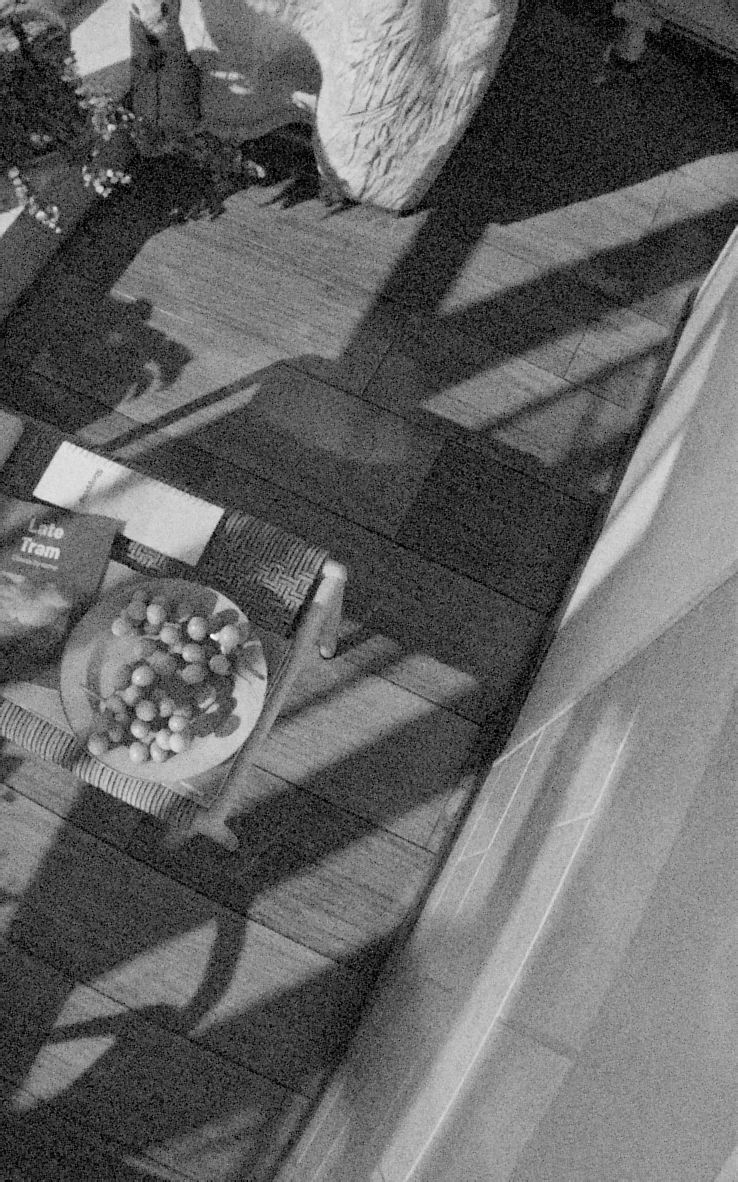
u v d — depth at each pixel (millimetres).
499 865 920
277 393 1640
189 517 1148
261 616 1128
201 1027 1331
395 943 1347
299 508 1580
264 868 1408
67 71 1245
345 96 1333
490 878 931
